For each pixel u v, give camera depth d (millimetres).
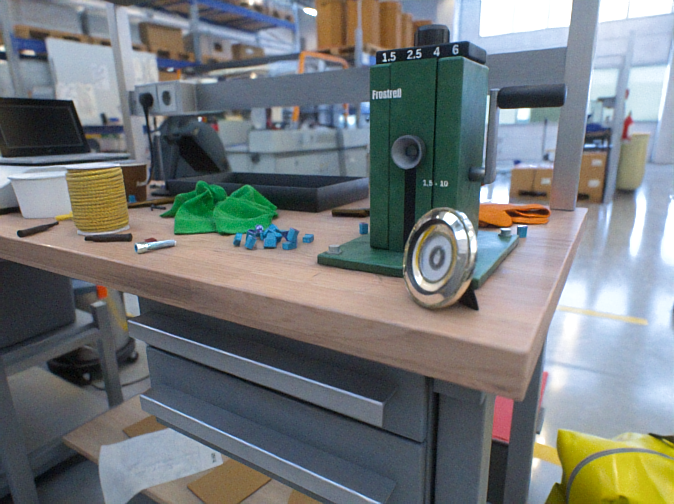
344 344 378
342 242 595
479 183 519
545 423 1588
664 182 7928
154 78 6551
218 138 2372
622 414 1628
